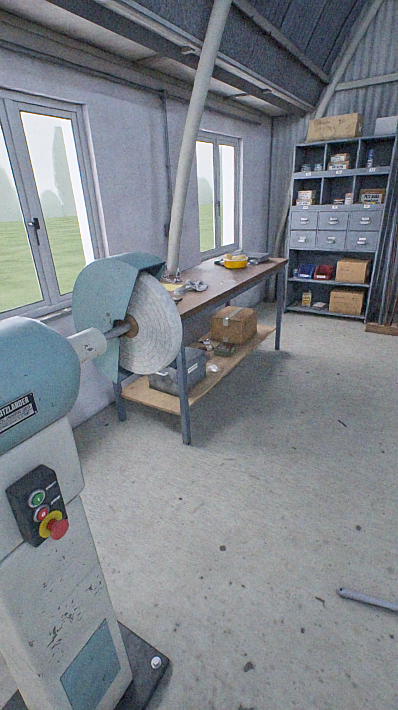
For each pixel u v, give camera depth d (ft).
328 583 4.603
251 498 5.906
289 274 13.995
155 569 4.865
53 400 2.169
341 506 5.689
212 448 7.089
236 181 12.452
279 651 3.956
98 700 3.225
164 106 8.300
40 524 2.215
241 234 13.244
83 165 7.052
